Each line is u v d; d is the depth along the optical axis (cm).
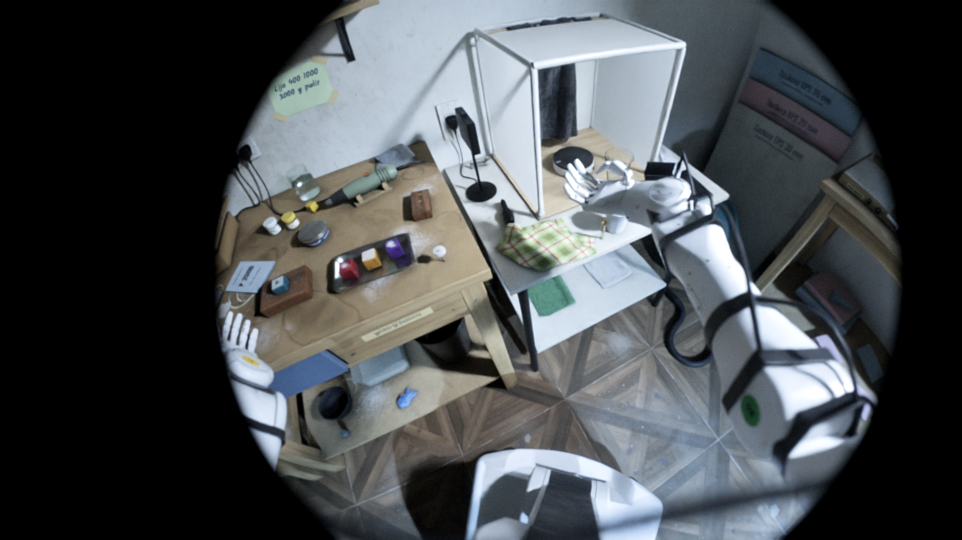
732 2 106.7
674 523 6.3
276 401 31.0
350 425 105.7
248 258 64.7
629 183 60.1
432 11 69.4
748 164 150.5
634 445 117.9
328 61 65.0
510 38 69.1
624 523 6.4
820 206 90.1
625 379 134.1
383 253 65.2
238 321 47.2
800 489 6.0
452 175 101.9
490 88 83.9
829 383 23.4
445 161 103.4
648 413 125.3
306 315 55.8
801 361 24.9
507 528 29.2
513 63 63.6
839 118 108.0
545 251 79.6
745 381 26.9
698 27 110.4
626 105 96.9
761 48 127.9
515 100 71.2
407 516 100.9
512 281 75.7
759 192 150.2
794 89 120.8
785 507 99.9
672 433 120.3
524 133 74.6
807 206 130.7
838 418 22.2
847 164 116.1
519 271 77.5
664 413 125.2
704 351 141.8
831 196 83.2
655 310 155.3
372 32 65.9
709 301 35.8
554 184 97.5
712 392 130.1
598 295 134.6
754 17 117.3
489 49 72.5
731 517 100.3
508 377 120.9
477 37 76.5
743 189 157.7
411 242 65.6
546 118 101.3
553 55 60.5
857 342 123.1
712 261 38.7
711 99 146.2
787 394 22.7
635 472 111.9
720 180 168.4
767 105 133.6
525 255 78.4
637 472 111.8
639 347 143.2
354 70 70.2
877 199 74.0
